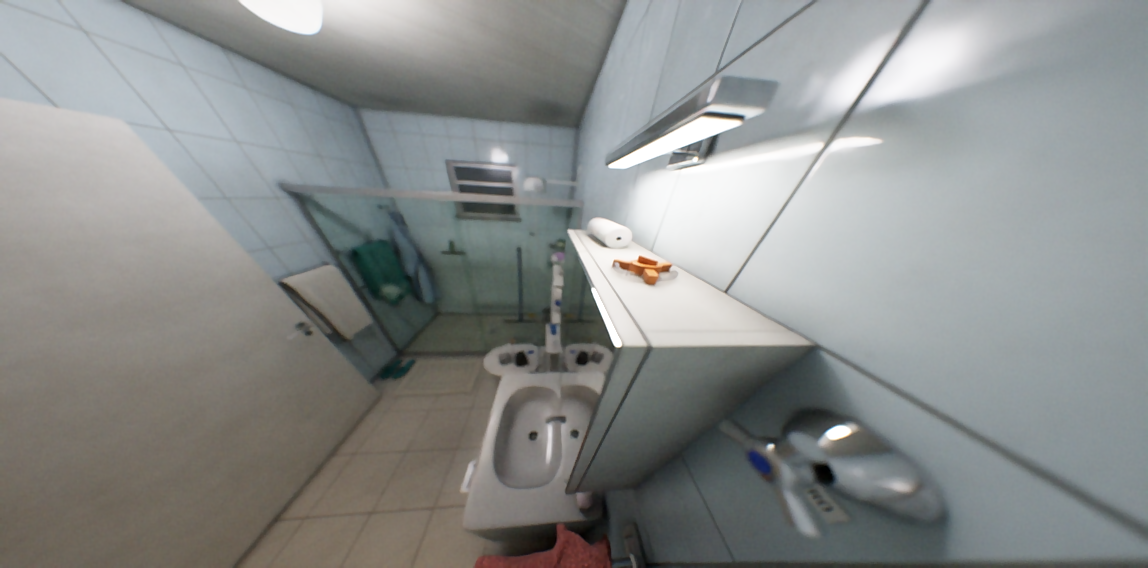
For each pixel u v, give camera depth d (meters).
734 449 0.218
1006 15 0.093
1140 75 0.072
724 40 0.249
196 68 0.862
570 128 1.709
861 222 0.135
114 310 0.632
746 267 0.212
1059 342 0.082
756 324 0.176
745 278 0.212
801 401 0.163
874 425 0.127
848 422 0.134
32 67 0.592
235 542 0.900
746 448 0.141
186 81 0.840
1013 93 0.091
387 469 1.245
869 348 0.129
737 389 0.191
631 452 0.289
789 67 0.179
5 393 0.508
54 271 0.554
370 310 1.734
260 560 0.923
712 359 0.157
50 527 0.559
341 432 1.357
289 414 1.076
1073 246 0.080
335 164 1.428
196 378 0.785
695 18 0.303
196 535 0.797
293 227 1.207
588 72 0.956
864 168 0.134
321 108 1.331
